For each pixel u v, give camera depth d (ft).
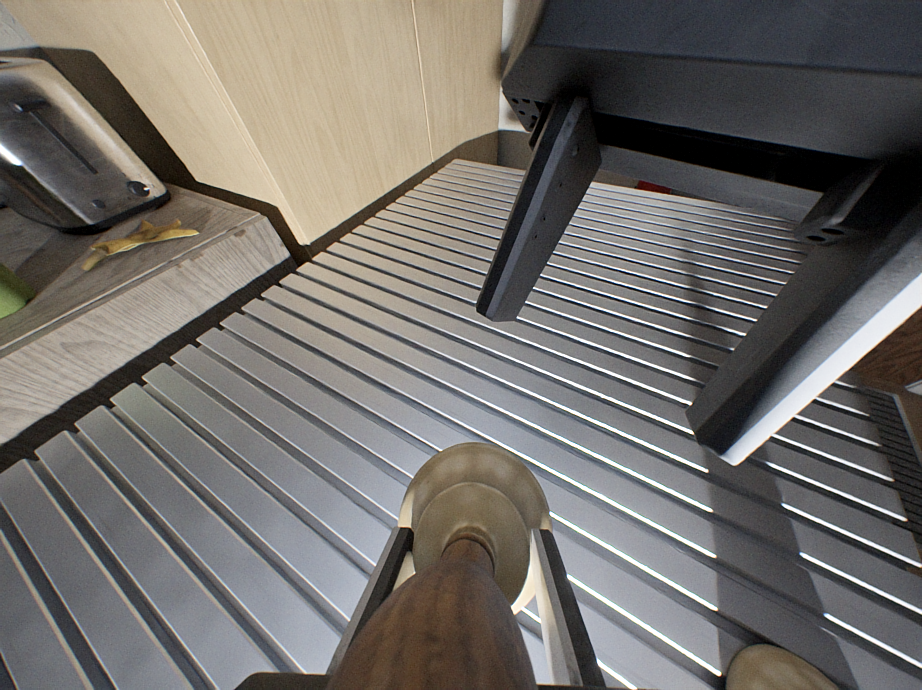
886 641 0.636
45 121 1.289
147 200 1.648
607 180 3.492
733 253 1.520
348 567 0.752
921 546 2.618
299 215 1.763
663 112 0.202
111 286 1.253
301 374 1.188
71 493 0.895
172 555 0.784
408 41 2.005
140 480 0.911
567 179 0.261
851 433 0.917
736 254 1.514
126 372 1.329
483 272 1.509
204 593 0.731
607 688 0.191
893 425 3.299
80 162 1.408
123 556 0.787
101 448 0.982
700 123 0.197
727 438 0.204
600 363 1.119
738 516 0.789
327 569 0.751
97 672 0.672
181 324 1.447
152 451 0.982
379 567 0.336
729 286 1.386
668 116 0.204
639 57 0.168
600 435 0.943
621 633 0.657
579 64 0.194
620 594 0.699
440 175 2.301
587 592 0.732
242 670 0.645
